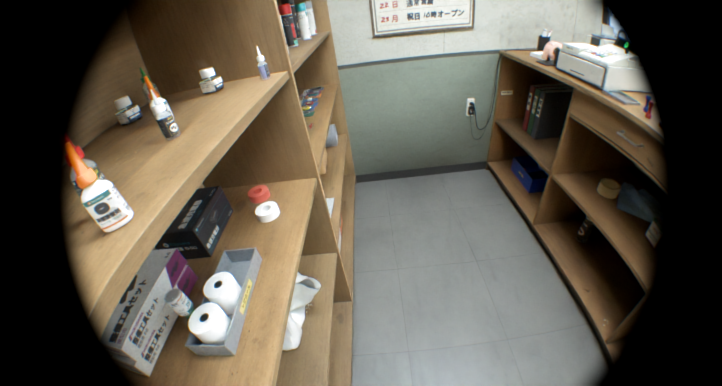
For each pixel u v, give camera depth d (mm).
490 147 2023
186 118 436
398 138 1990
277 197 768
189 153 309
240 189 828
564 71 1114
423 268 1473
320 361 723
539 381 941
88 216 226
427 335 1177
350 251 1508
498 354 1061
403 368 1076
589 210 1067
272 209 687
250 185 839
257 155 779
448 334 1167
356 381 1055
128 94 557
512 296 1265
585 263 1253
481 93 1792
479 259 1472
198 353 411
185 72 628
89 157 372
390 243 1648
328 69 1669
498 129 1932
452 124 1929
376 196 2045
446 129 1952
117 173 297
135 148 358
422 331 1195
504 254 1474
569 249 1339
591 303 1081
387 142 2008
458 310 1252
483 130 1959
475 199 1880
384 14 1494
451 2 1452
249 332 447
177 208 240
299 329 769
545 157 1430
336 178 1473
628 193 1103
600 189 1129
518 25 1524
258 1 544
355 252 1624
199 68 624
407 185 2111
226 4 543
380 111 1863
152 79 631
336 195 1345
